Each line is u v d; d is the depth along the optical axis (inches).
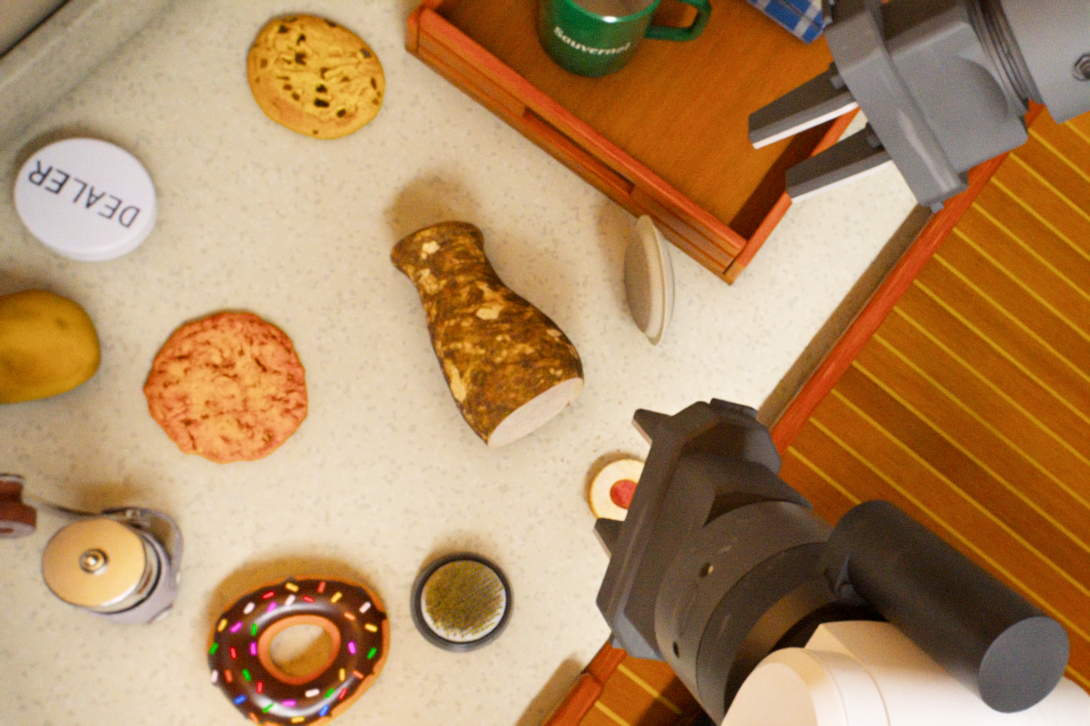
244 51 35.74
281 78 35.34
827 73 26.58
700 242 36.62
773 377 37.78
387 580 33.86
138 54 34.99
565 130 35.47
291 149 35.51
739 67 39.19
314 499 33.80
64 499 32.32
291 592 31.84
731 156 38.52
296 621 32.15
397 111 36.50
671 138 38.14
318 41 35.82
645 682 70.29
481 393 32.51
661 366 36.97
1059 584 77.81
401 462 34.56
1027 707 16.55
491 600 33.28
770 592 18.84
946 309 79.64
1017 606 16.29
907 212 40.02
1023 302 81.12
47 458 32.41
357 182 35.79
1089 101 24.91
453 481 34.80
